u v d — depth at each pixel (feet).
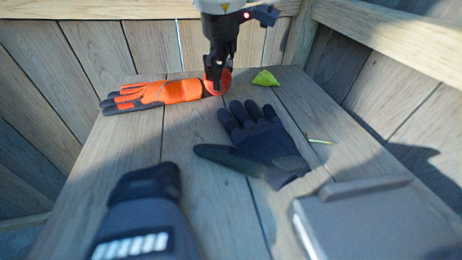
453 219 0.899
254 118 1.296
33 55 1.732
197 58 2.040
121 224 0.683
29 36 1.636
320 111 1.473
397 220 0.724
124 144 1.172
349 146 1.211
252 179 1.016
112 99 1.431
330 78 1.776
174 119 1.356
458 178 0.994
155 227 0.672
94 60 1.850
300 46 1.970
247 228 0.835
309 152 1.165
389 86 1.261
